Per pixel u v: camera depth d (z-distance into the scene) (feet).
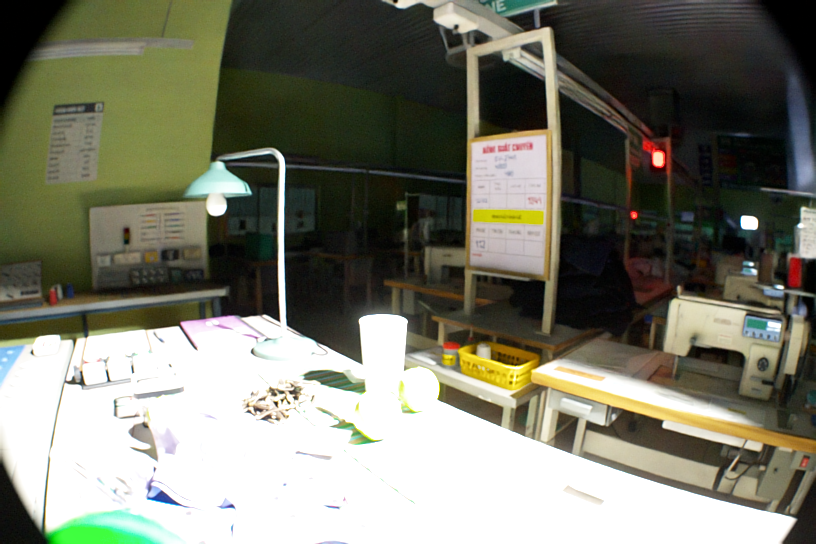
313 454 1.810
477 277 26.091
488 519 1.358
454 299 9.564
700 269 15.858
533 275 5.580
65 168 7.038
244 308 17.722
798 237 5.026
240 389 2.492
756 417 2.458
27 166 6.166
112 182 8.114
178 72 8.736
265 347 3.205
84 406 1.830
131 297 7.287
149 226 8.412
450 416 2.276
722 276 8.886
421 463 1.757
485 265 6.241
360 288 18.570
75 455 1.331
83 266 7.829
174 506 1.221
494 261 6.103
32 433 1.342
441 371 5.331
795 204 53.586
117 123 7.868
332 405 2.345
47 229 6.929
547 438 4.331
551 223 5.322
